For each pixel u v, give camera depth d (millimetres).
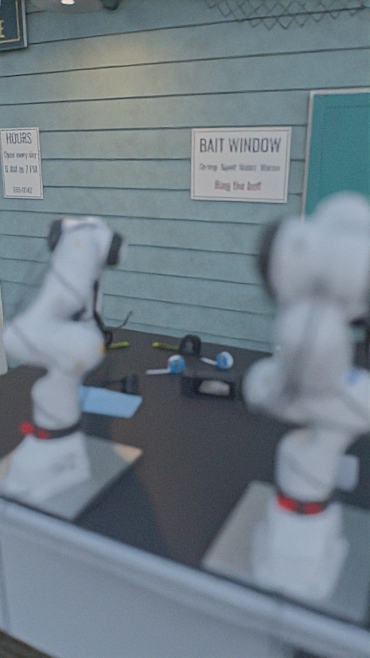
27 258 3237
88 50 2686
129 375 1796
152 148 2682
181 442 1488
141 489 1268
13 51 2883
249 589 967
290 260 704
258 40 2320
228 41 2377
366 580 966
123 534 1111
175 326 2913
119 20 2568
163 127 2634
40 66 2828
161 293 2896
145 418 1627
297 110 2333
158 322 2955
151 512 1183
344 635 873
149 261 2875
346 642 861
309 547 950
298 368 723
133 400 1734
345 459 1392
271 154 2426
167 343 2320
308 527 970
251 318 2713
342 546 1043
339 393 902
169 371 1981
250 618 945
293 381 737
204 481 1303
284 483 1006
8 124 3025
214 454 1427
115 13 2570
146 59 2562
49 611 1510
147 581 1033
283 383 869
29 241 3204
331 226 704
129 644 1408
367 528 1108
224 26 2371
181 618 1493
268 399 884
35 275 3251
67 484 1245
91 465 1334
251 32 2326
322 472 967
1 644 1654
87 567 1682
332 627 889
